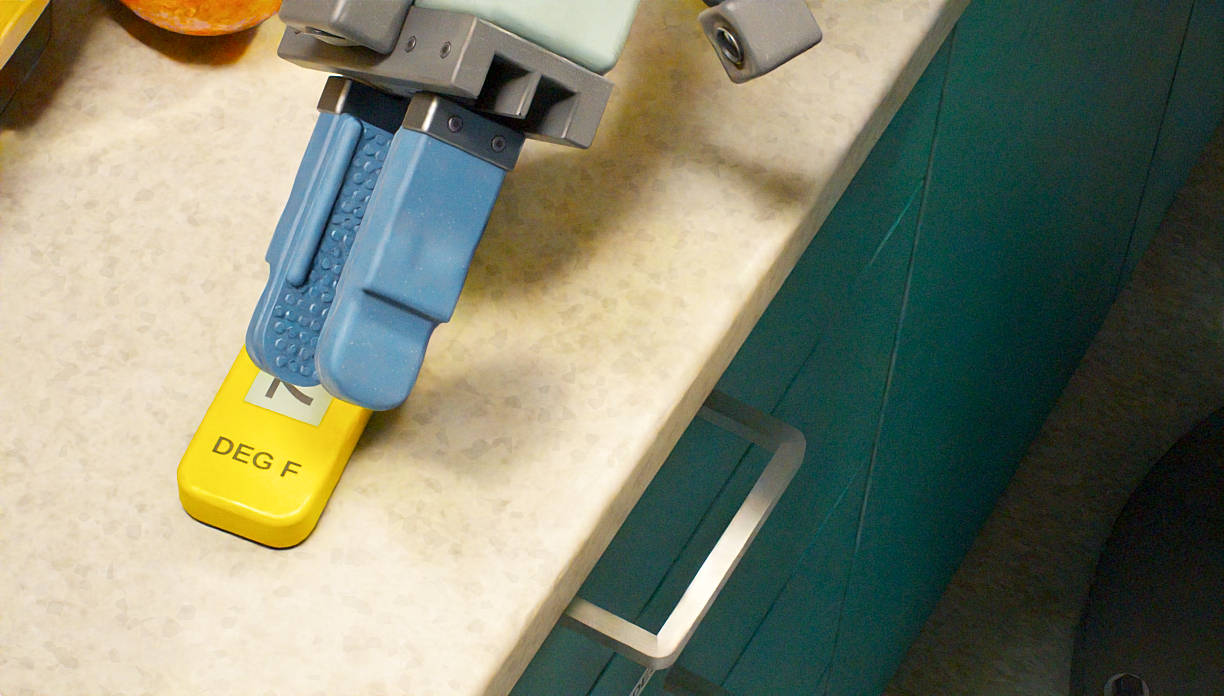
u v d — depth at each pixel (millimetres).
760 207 1113
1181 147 2059
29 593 1022
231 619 1020
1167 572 2049
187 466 1030
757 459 1354
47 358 1069
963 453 1811
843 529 1590
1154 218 2085
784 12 1008
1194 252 2241
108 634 1015
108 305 1081
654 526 1245
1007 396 1862
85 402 1061
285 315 982
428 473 1052
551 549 1038
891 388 1544
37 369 1067
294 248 981
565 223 1106
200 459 1032
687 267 1099
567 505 1047
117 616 1019
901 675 2056
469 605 1026
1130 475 2142
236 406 1043
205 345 1074
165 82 1132
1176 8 1812
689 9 1158
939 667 2060
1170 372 2187
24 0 1067
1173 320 2210
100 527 1036
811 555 1547
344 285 953
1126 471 2144
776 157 1125
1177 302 2218
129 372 1067
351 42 968
